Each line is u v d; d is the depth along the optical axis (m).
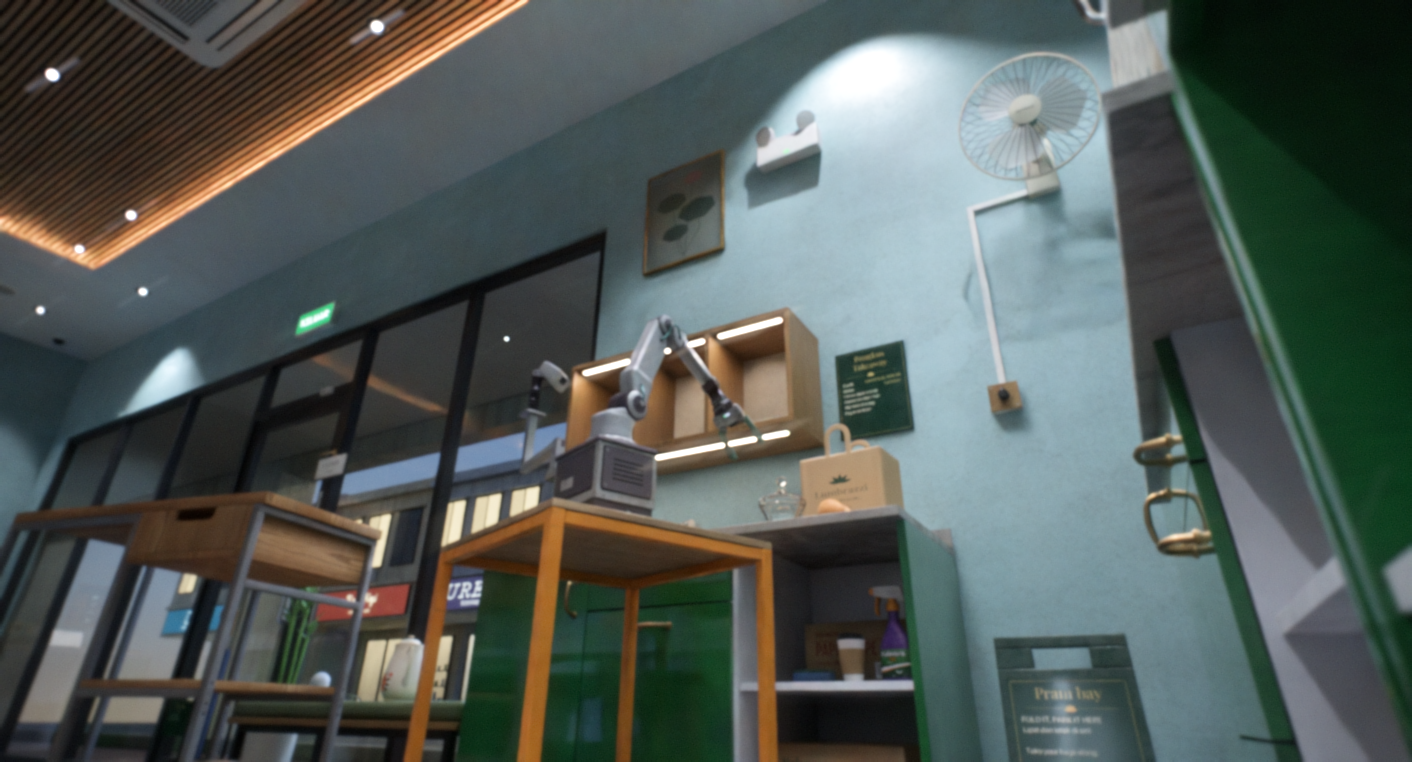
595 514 1.287
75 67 3.800
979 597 2.000
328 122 4.131
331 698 2.251
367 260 4.685
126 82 3.909
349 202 4.669
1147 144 0.585
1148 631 1.772
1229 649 0.864
